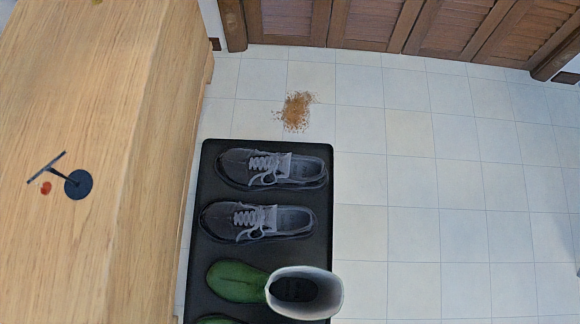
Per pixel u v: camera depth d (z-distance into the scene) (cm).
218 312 87.0
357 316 86.9
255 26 104.4
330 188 97.3
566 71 105.4
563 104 107.8
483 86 109.6
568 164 100.4
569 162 100.6
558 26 88.6
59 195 50.4
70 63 58.6
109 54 59.0
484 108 106.8
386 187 98.3
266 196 97.2
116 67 58.0
